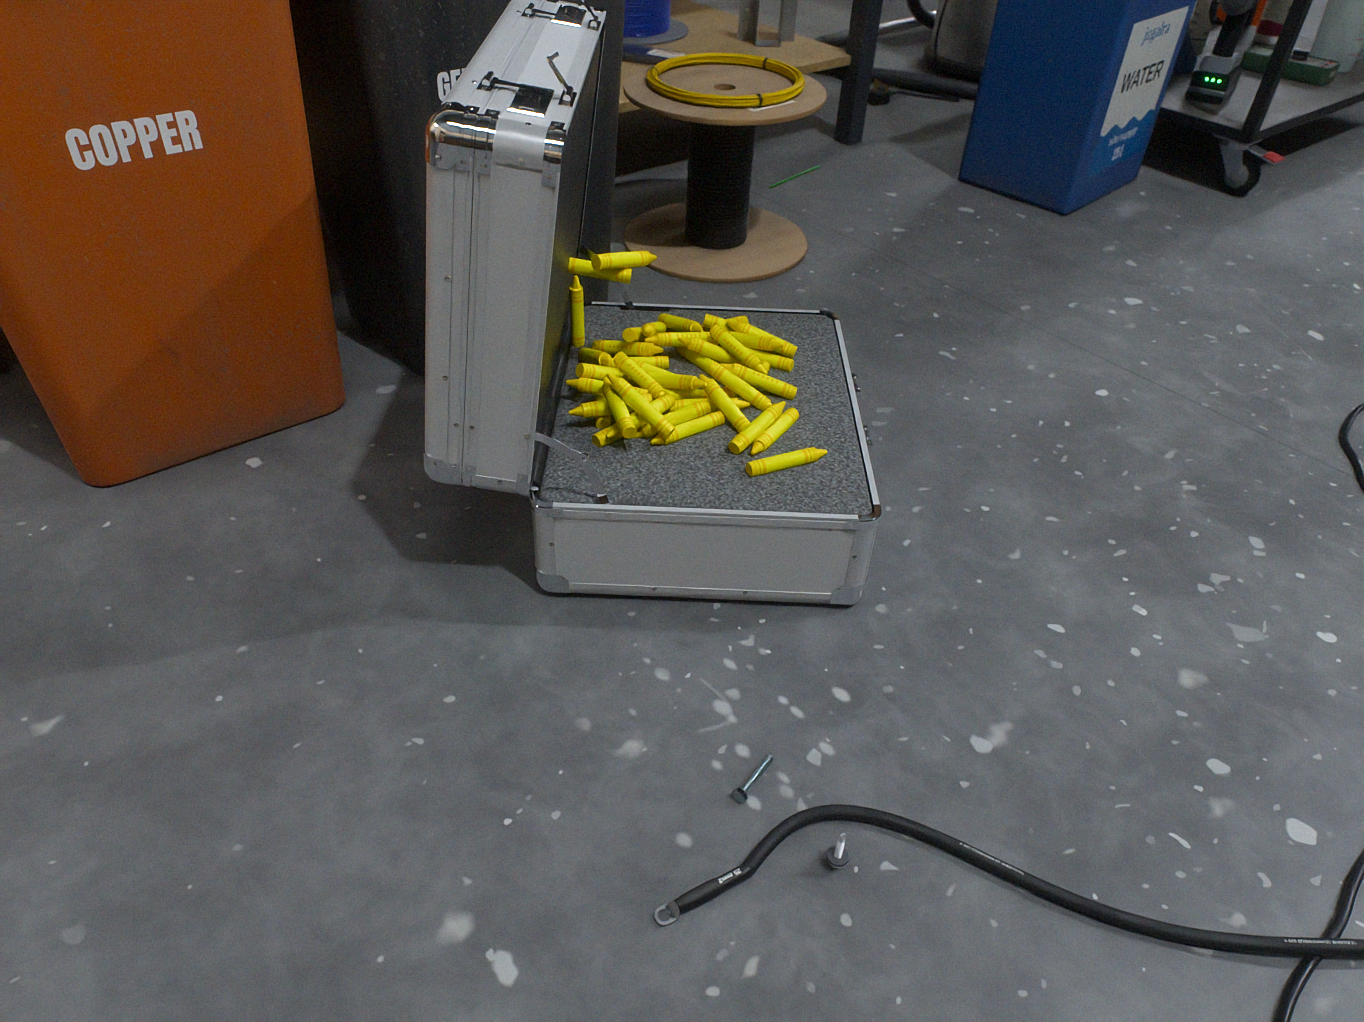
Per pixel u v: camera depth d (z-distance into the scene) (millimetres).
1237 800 857
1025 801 850
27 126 896
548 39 919
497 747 878
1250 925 767
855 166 2045
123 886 764
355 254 1338
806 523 949
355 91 1108
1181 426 1316
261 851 791
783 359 1149
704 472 995
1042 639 1001
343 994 705
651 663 961
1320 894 789
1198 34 2287
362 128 1137
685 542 971
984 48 2488
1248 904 781
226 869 778
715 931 751
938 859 804
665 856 799
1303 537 1141
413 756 867
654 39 2071
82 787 832
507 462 914
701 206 1645
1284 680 967
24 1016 687
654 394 1069
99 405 1081
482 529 1110
